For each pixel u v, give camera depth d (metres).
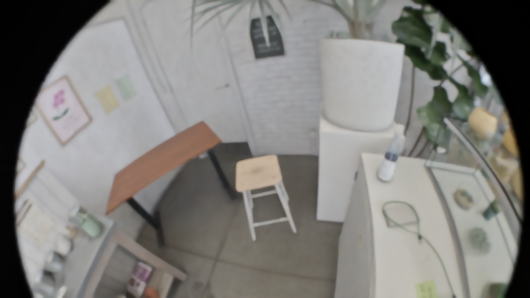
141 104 1.655
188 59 1.431
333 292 1.146
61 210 0.710
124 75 1.292
